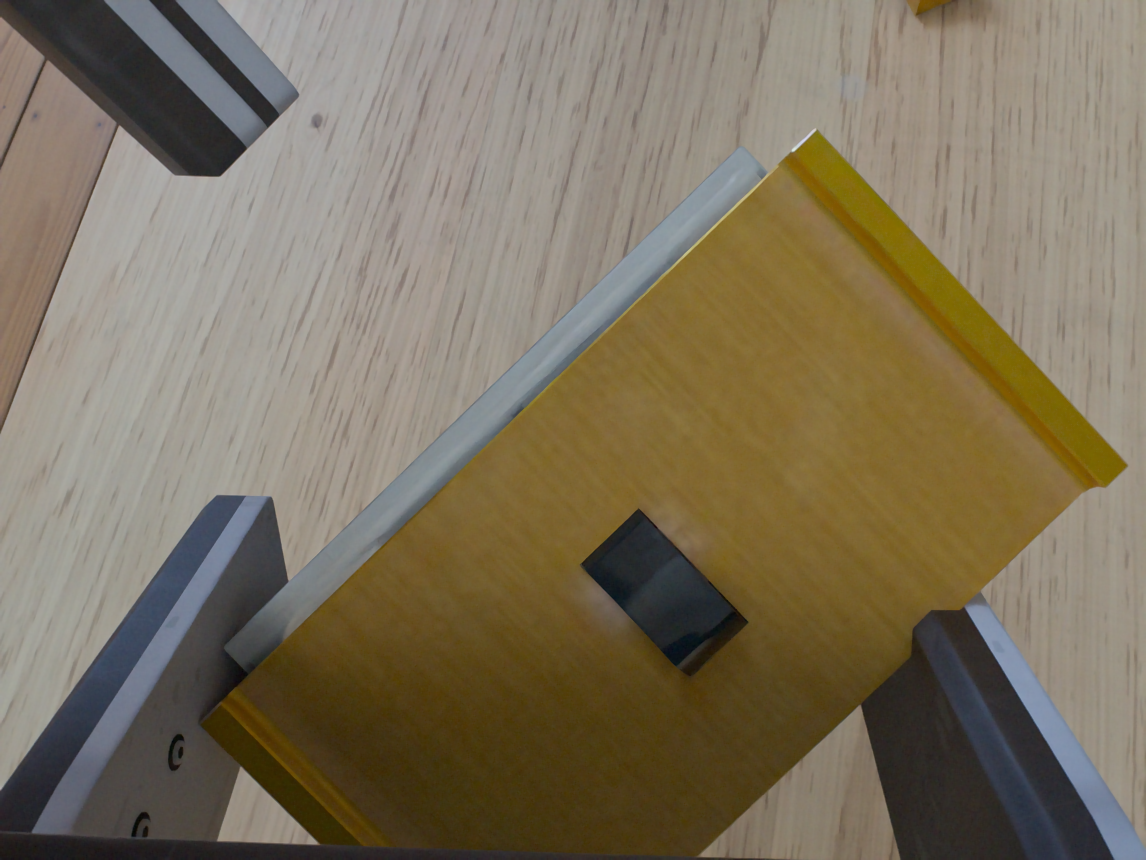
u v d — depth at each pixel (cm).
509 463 10.1
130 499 27.5
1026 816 7.8
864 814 24.3
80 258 29.8
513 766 10.2
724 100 30.8
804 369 10.1
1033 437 10.1
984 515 10.2
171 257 29.7
